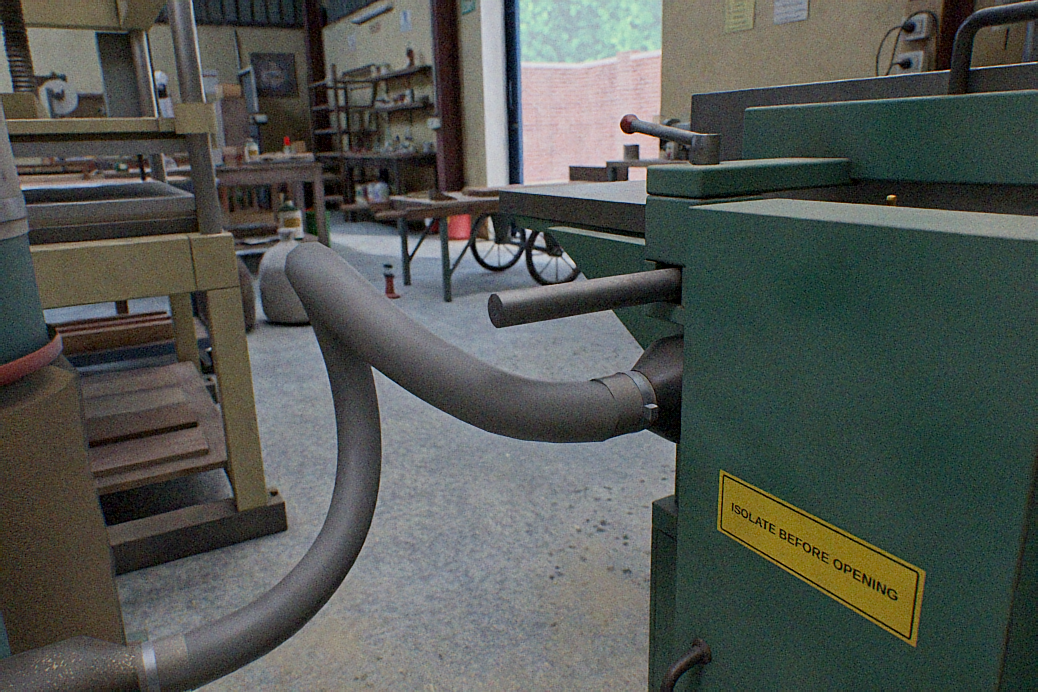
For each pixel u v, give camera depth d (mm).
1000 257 360
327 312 614
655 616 865
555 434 602
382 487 2071
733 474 544
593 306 598
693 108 865
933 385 399
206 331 3245
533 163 15675
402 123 8430
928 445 407
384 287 4897
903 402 416
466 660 1375
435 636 1444
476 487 2055
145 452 1853
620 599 1542
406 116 8297
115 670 653
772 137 751
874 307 423
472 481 2091
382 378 3022
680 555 613
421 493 2029
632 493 1995
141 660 671
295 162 5402
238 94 8067
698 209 533
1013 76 568
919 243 394
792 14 3748
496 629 1459
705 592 593
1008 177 565
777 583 522
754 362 509
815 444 474
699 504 582
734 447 539
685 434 584
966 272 375
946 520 405
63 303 1510
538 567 1665
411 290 4773
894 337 415
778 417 498
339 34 9839
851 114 671
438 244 6826
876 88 665
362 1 9203
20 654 646
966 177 592
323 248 672
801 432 483
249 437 1757
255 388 2944
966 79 588
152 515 1951
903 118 630
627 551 1718
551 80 15459
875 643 458
